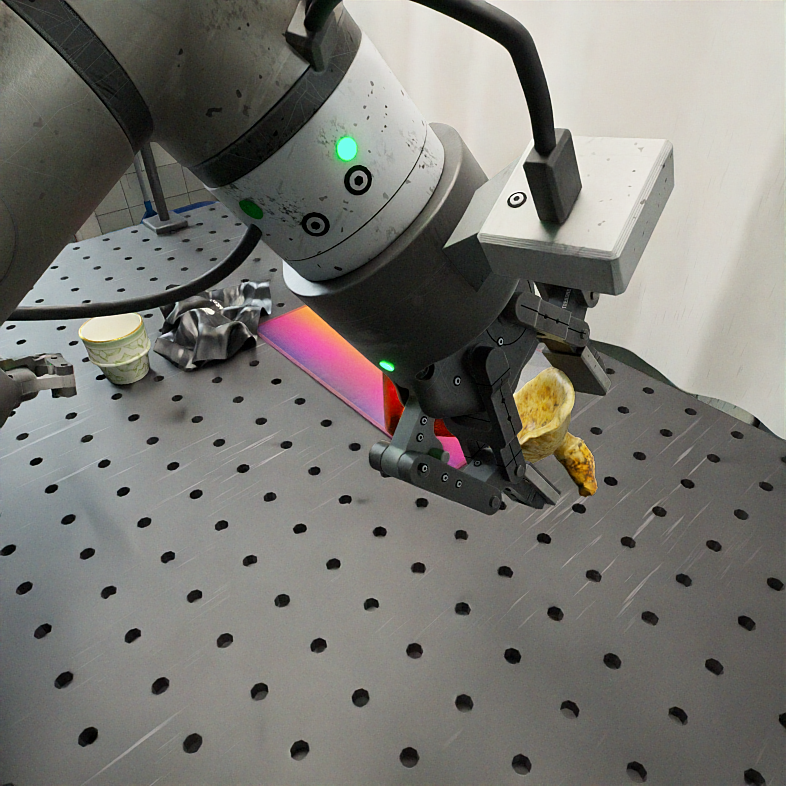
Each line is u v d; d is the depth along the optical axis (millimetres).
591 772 374
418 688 417
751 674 420
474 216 164
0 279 122
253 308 781
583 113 624
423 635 448
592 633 446
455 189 172
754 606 461
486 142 748
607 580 482
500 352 225
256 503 554
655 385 682
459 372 224
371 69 156
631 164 138
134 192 2796
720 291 594
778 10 476
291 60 139
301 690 417
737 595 469
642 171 135
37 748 391
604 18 569
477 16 105
